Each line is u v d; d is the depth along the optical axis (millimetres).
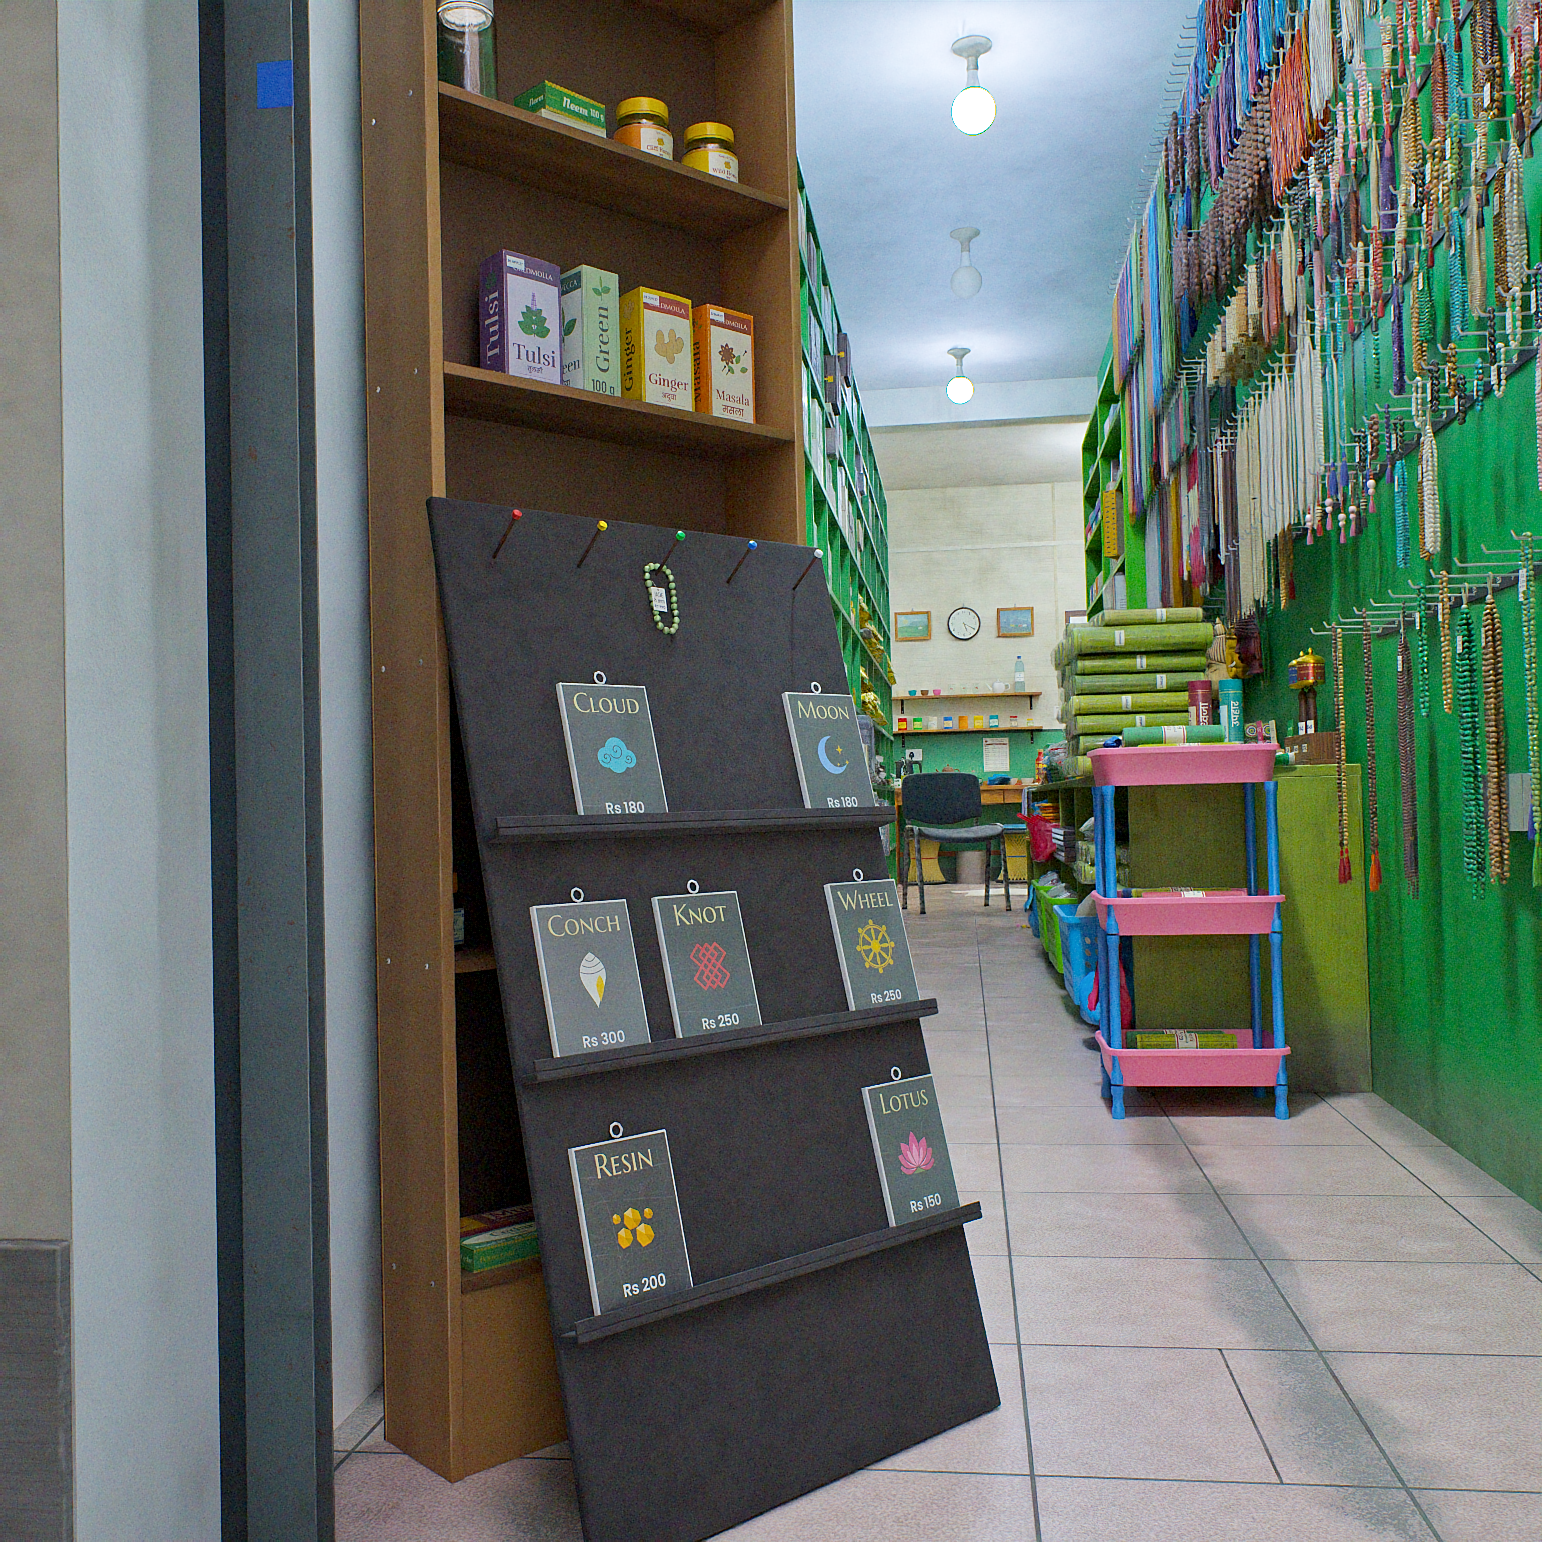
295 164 1311
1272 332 3315
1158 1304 1863
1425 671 2308
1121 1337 1753
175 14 1228
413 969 1469
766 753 1610
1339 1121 2865
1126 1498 1352
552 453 1692
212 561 1311
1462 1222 2182
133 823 1132
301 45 1312
